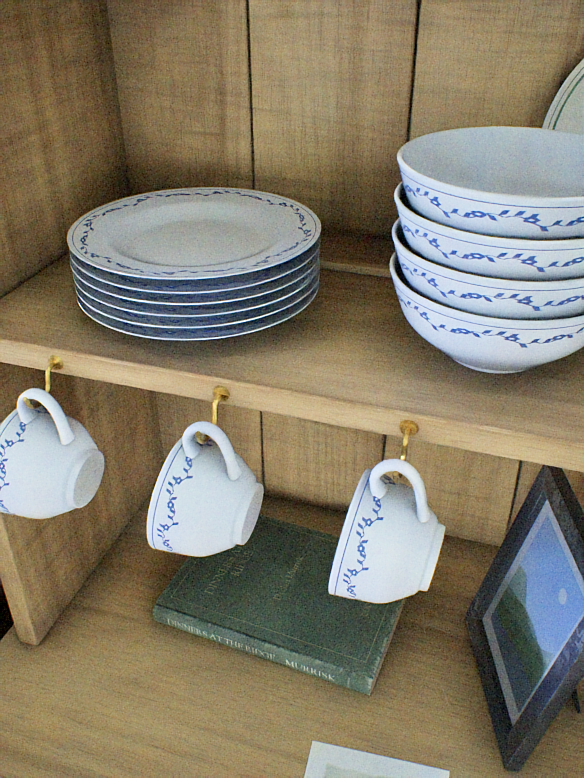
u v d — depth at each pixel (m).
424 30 0.625
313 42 0.657
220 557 0.843
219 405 0.905
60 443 0.552
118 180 0.764
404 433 0.484
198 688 0.731
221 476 0.517
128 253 0.559
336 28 0.645
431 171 0.528
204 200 0.641
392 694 0.725
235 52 0.682
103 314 0.560
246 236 0.594
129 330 0.538
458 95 0.642
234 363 0.535
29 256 0.650
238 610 0.781
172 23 0.686
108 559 0.871
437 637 0.780
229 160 0.737
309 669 0.734
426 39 0.628
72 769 0.666
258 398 0.516
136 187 0.785
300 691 0.728
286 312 0.562
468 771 0.663
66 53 0.652
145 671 0.747
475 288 0.452
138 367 0.536
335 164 0.706
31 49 0.609
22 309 0.604
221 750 0.679
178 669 0.749
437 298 0.478
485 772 0.662
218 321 0.530
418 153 0.516
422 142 0.519
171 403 0.927
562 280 0.448
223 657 0.760
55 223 0.677
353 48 0.649
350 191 0.715
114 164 0.752
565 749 0.680
